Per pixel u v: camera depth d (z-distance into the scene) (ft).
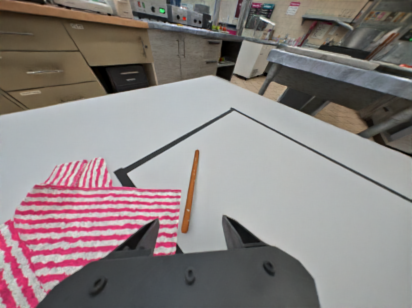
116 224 0.468
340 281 0.479
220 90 1.813
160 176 0.691
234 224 0.347
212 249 0.494
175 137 0.941
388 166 1.055
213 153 0.876
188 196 0.596
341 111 8.482
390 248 0.590
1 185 0.552
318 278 0.476
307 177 0.838
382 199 0.793
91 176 0.597
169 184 0.665
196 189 0.666
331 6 8.928
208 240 0.514
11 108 2.185
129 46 2.851
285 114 1.526
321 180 0.836
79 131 0.848
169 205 0.579
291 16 10.523
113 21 2.366
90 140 0.806
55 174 0.596
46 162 0.657
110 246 0.423
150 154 0.791
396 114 1.324
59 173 0.602
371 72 1.236
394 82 1.177
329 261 0.520
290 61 1.620
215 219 0.574
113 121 0.974
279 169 0.855
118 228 0.460
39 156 0.676
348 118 7.726
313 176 0.852
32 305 0.344
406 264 0.551
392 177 0.960
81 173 0.615
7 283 0.364
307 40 9.897
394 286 0.491
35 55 2.022
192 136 0.978
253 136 1.094
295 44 10.851
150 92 1.439
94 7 2.194
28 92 2.209
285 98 5.003
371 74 1.242
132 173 0.681
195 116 1.199
